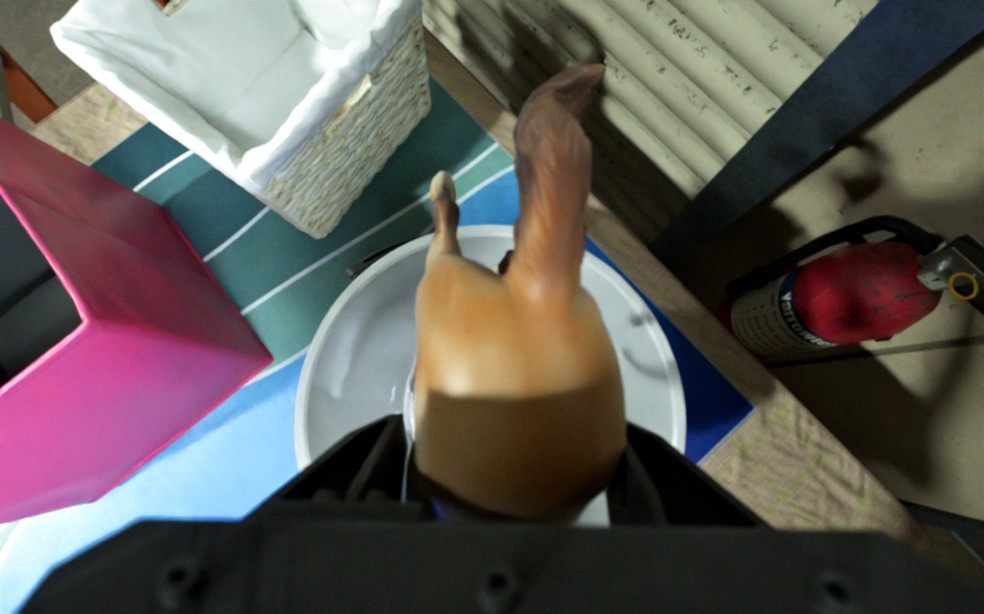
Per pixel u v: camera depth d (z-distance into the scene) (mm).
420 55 553
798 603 55
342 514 70
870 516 548
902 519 546
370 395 474
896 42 404
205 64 583
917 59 400
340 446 118
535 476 101
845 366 939
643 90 775
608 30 736
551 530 64
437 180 180
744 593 56
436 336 104
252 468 583
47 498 490
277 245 637
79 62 462
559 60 897
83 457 472
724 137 695
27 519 581
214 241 642
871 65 432
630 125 860
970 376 713
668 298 605
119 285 401
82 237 407
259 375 604
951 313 665
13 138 435
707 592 57
